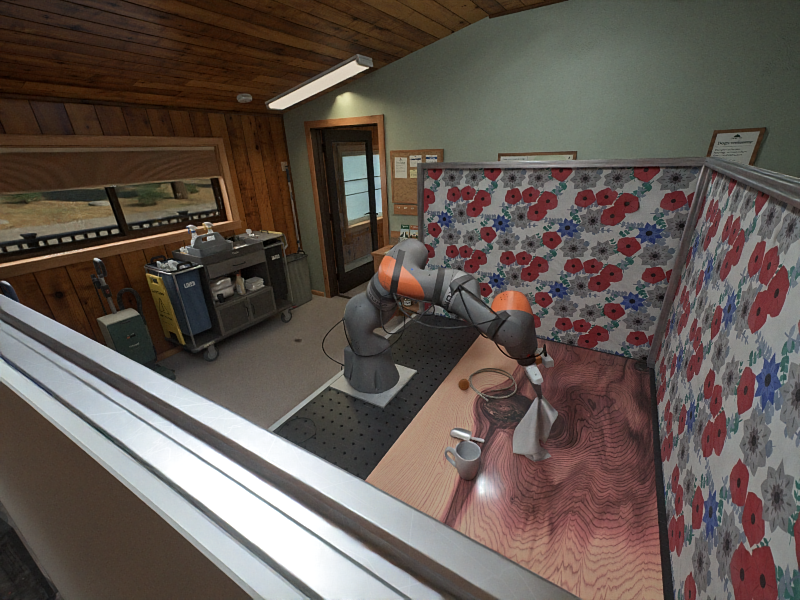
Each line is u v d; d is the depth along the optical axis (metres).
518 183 1.809
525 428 1.248
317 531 0.098
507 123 2.899
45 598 1.612
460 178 1.954
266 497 0.108
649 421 1.412
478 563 0.083
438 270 1.137
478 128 3.031
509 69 2.765
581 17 2.444
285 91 3.382
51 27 1.823
